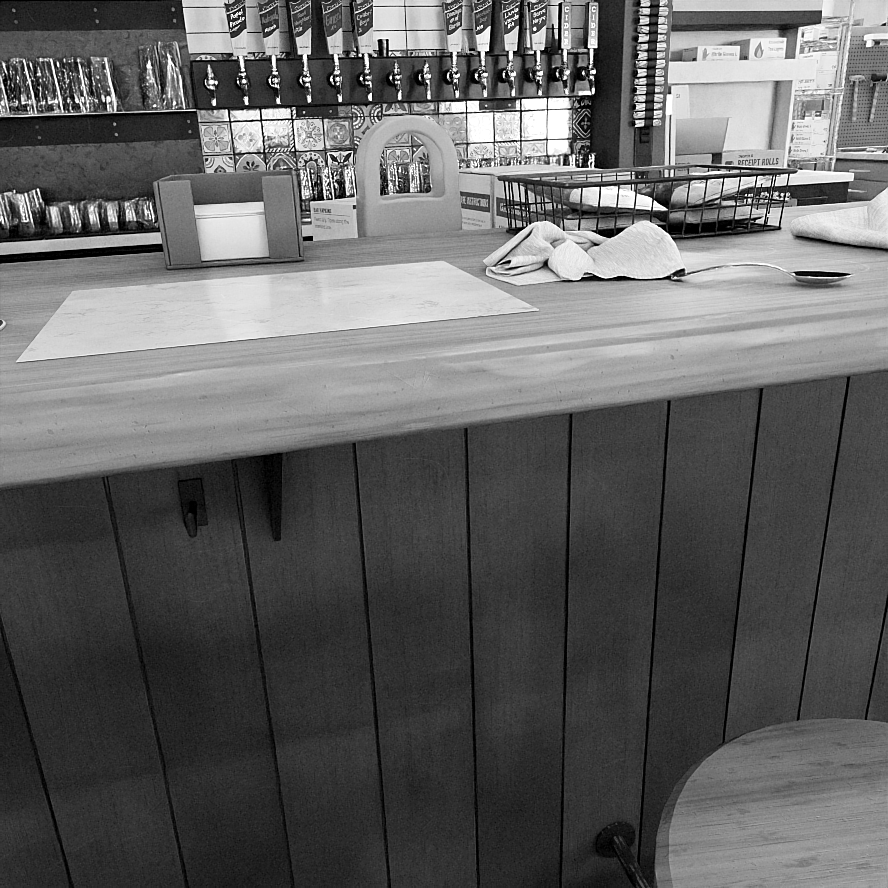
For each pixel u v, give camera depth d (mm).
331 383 505
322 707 937
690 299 622
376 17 2908
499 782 1049
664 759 1116
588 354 546
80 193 2851
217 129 2892
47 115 2535
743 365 582
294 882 1014
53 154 2789
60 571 800
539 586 961
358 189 1173
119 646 844
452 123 3101
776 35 4150
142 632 845
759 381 593
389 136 1074
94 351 536
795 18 3874
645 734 1096
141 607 836
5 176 2773
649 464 944
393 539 887
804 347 591
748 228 946
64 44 2691
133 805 913
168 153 2883
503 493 905
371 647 928
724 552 1020
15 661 819
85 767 881
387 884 1058
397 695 959
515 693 1006
